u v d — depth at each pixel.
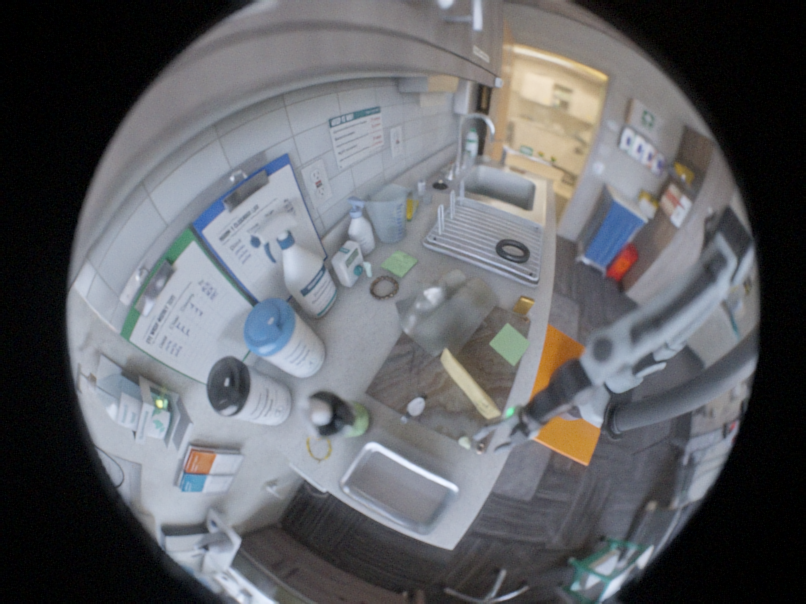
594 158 1.174
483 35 0.127
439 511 0.268
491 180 1.061
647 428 0.863
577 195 1.584
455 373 0.384
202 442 0.299
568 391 0.186
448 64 0.137
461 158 0.944
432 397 0.404
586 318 1.486
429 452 0.349
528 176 0.965
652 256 1.082
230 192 0.238
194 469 0.234
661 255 0.945
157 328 0.175
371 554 0.674
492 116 0.889
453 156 1.040
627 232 1.205
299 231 0.432
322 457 0.339
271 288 0.422
